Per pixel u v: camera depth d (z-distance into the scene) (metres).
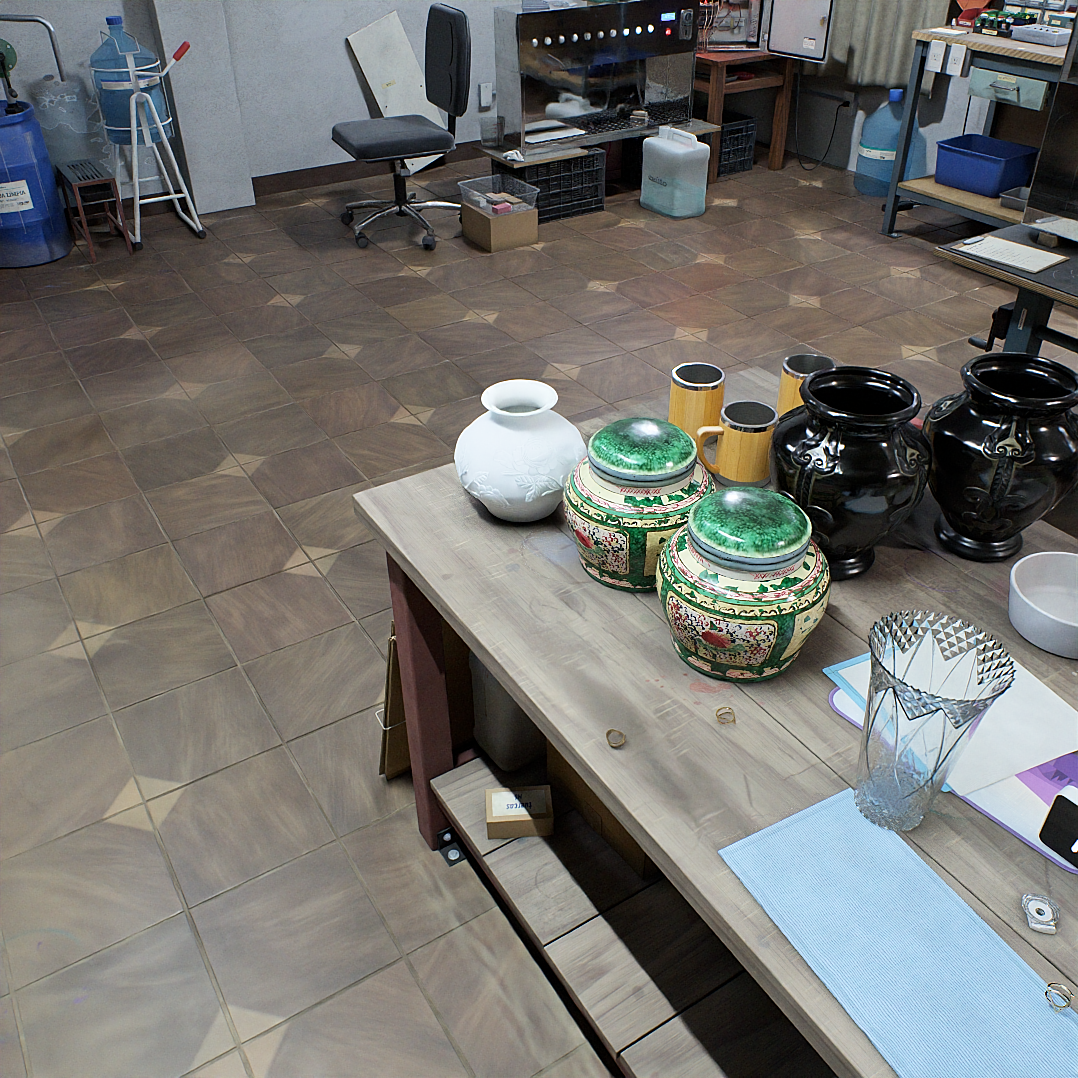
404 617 1.584
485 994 1.673
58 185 4.746
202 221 4.944
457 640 1.781
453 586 1.332
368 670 2.314
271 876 1.864
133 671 2.319
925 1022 0.841
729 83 5.143
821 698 1.156
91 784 2.047
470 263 4.440
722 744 1.100
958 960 0.886
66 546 2.724
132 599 2.535
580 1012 1.646
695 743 1.102
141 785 2.043
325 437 3.194
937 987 0.866
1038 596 1.290
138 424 3.275
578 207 4.938
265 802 2.005
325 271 4.378
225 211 5.069
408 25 5.252
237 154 4.983
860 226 4.800
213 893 1.835
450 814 1.743
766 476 1.511
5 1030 1.630
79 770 2.077
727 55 5.140
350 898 1.824
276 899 1.824
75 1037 1.620
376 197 5.235
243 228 4.853
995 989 0.864
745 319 3.917
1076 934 0.910
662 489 1.242
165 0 4.502
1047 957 0.892
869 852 0.980
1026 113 4.611
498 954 1.731
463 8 5.362
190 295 4.168
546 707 1.148
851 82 5.222
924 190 4.448
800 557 1.111
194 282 4.286
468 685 1.920
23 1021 1.642
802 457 1.228
